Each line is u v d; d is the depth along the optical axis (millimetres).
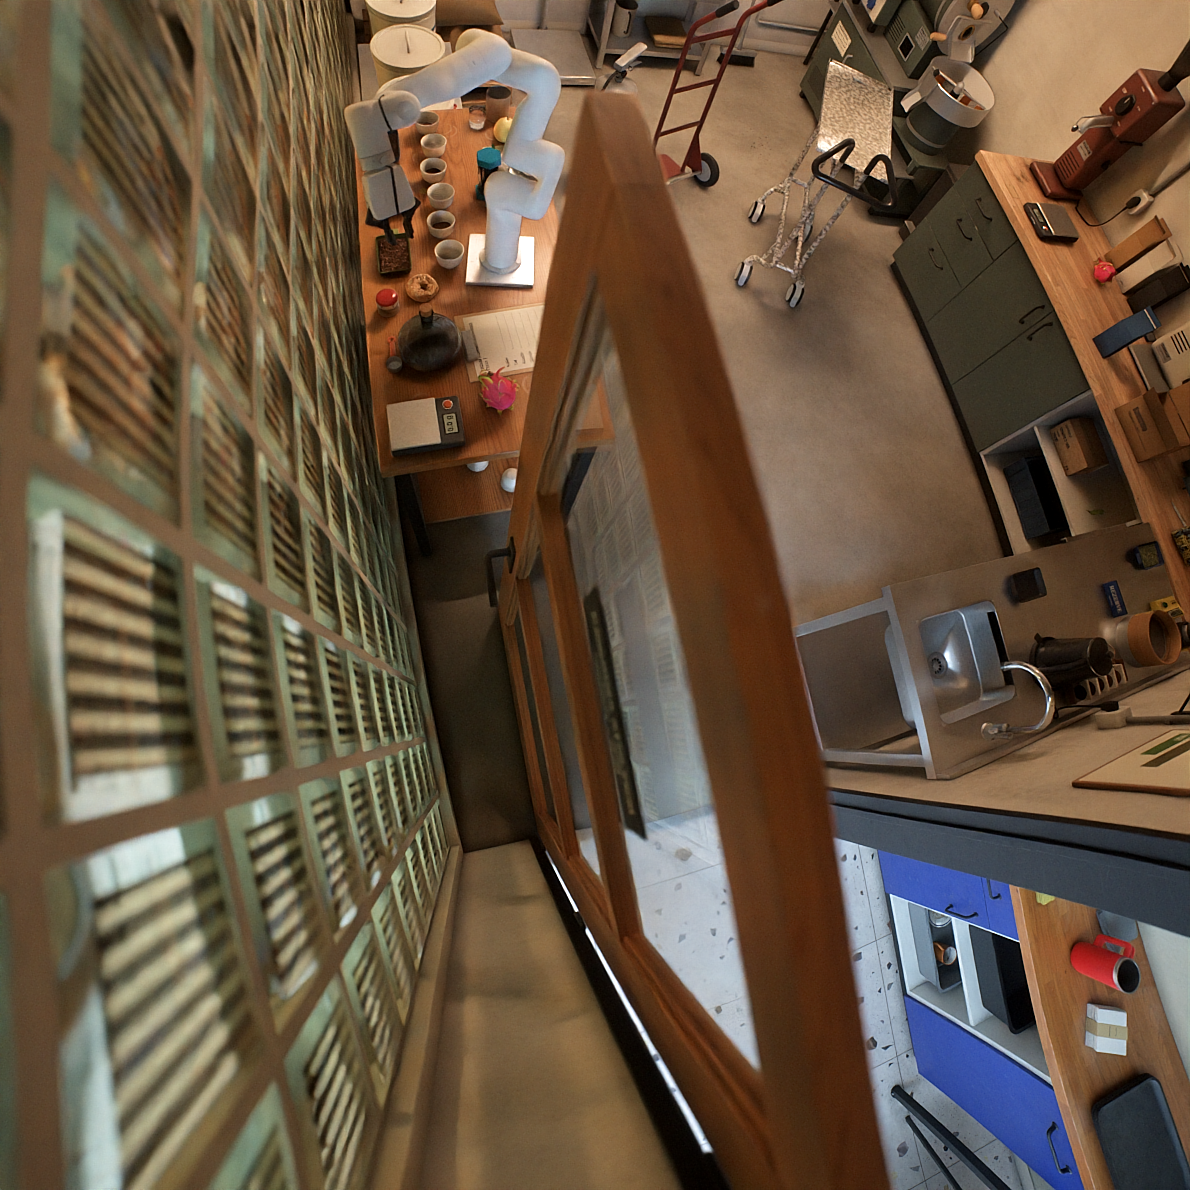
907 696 1736
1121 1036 1474
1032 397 2471
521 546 1184
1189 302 2153
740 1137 372
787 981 277
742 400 2771
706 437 323
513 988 931
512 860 1893
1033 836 1034
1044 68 2473
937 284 2852
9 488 229
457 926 1311
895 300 3154
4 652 213
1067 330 2187
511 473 2113
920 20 2611
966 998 1870
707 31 3357
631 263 352
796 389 2849
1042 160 2438
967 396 2863
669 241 351
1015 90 2623
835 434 2836
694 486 318
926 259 2873
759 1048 322
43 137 280
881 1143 257
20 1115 178
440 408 1494
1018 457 2932
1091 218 2409
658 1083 585
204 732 401
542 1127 550
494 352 1589
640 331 358
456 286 1619
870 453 2855
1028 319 2381
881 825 1556
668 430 341
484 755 2223
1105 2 2205
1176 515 2052
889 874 2252
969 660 1850
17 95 265
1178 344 2112
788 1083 284
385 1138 503
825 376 2906
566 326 543
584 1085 617
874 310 3095
